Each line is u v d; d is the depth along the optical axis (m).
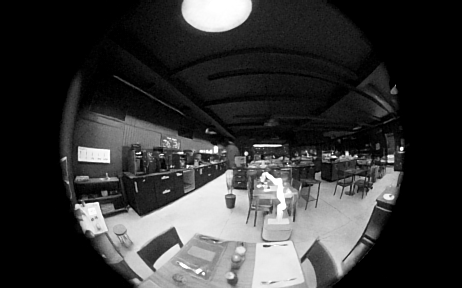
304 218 1.328
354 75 0.585
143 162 1.562
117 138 1.209
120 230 0.336
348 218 0.595
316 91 1.862
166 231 0.409
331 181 2.774
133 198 1.129
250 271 0.218
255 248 0.414
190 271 0.182
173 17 0.362
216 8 0.162
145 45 0.616
